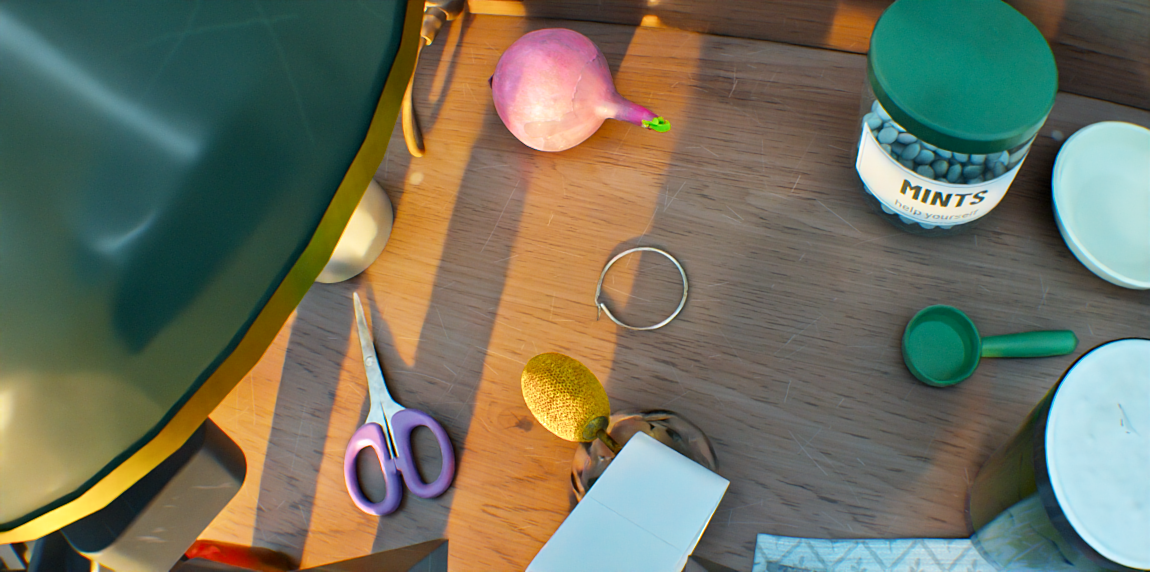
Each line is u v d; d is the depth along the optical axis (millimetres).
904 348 360
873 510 347
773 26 454
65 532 143
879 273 395
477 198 463
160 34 81
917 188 354
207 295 92
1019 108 303
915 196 361
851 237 407
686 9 463
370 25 108
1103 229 371
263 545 398
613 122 466
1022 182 399
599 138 463
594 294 422
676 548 233
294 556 392
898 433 360
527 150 470
